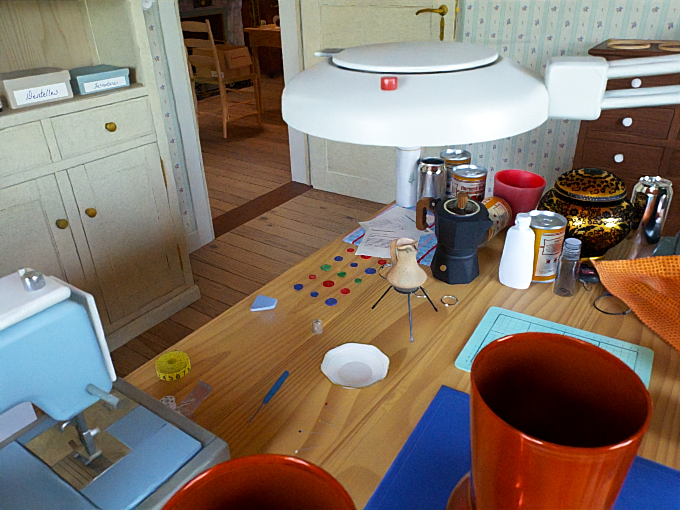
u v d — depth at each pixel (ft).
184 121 8.326
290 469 0.932
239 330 2.908
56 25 6.445
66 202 5.900
